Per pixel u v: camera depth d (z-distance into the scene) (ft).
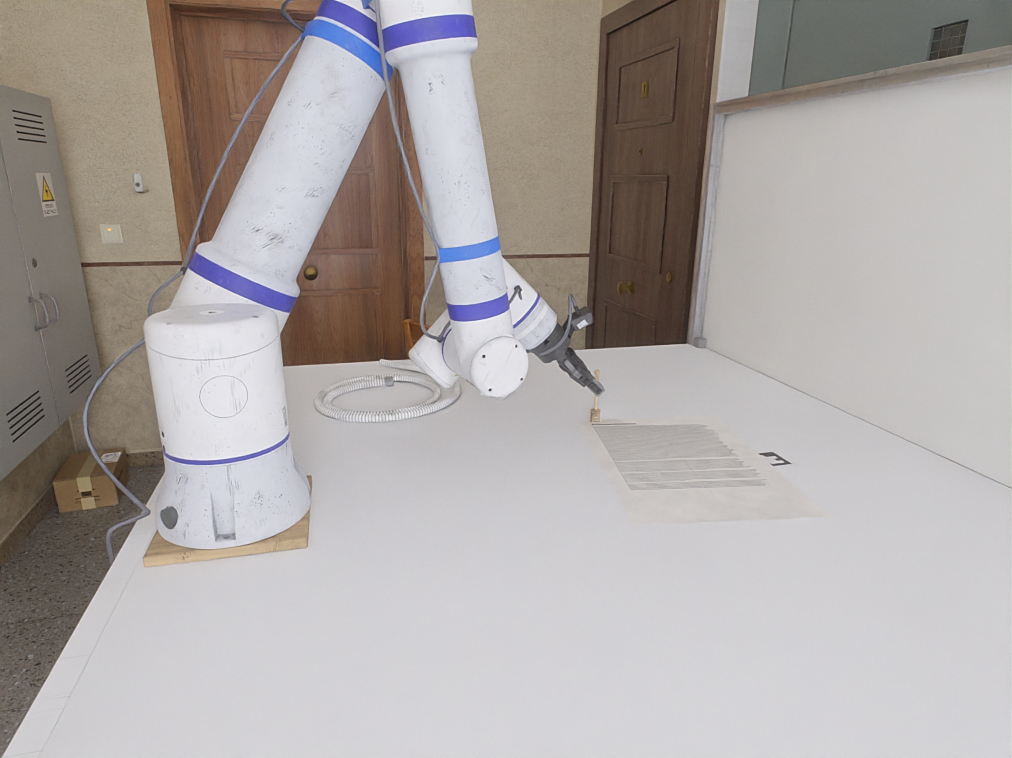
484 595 2.467
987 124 3.403
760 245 5.298
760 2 7.192
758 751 1.807
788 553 2.776
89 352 8.634
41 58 8.520
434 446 3.831
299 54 3.033
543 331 3.853
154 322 2.511
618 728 1.877
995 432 3.469
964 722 1.915
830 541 2.873
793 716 1.928
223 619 2.314
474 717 1.908
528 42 10.098
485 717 1.909
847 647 2.218
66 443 9.727
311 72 2.972
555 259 11.255
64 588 7.288
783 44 6.883
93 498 8.994
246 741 1.816
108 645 2.178
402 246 10.852
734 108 5.357
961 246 3.589
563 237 11.185
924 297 3.838
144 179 9.240
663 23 8.373
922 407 3.901
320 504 3.135
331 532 2.889
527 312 3.795
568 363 3.962
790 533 2.934
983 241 3.465
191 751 1.782
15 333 6.682
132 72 8.832
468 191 2.980
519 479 3.425
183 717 1.894
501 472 3.504
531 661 2.133
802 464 3.656
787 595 2.493
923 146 3.779
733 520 3.036
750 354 5.525
